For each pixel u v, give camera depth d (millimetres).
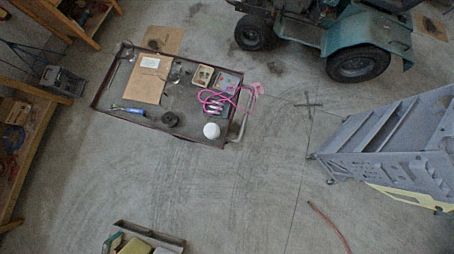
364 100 1612
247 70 1661
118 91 717
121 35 1747
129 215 1333
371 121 1188
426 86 1679
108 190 1376
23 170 1230
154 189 1388
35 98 1334
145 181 1401
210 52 1704
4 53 1183
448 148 508
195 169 1433
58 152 1440
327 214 1358
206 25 1786
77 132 1488
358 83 1656
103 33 1754
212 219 1341
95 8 1624
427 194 615
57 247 1246
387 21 1072
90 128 1499
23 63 1354
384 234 1313
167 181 1405
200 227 1325
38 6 1131
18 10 1177
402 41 966
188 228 1321
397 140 789
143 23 1787
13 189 1161
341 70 1509
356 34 1091
